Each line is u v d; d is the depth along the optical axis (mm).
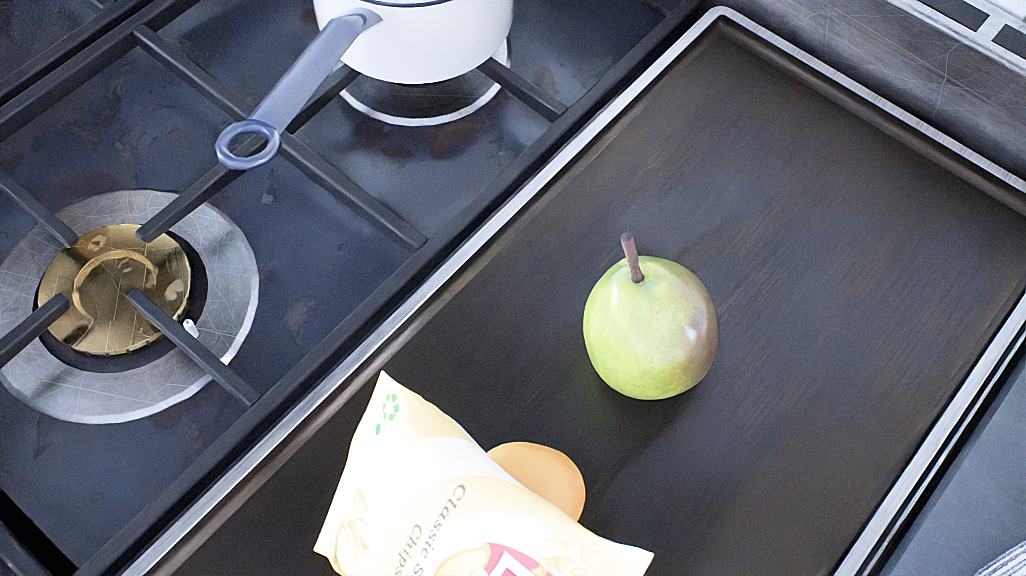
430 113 727
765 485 559
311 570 529
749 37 715
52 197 687
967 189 662
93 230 655
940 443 560
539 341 599
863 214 650
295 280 660
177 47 756
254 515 543
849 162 670
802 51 700
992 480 570
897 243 640
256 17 772
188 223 675
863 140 680
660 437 571
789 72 707
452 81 742
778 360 596
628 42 770
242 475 541
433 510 461
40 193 688
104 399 612
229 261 662
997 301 621
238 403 616
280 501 547
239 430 563
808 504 554
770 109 691
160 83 738
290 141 663
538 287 617
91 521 579
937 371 596
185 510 583
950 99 659
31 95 676
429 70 676
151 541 574
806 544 543
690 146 673
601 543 447
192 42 758
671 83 700
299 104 557
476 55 684
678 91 697
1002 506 563
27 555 527
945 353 602
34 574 522
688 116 686
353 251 672
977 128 660
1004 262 635
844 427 577
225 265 660
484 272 621
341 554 504
